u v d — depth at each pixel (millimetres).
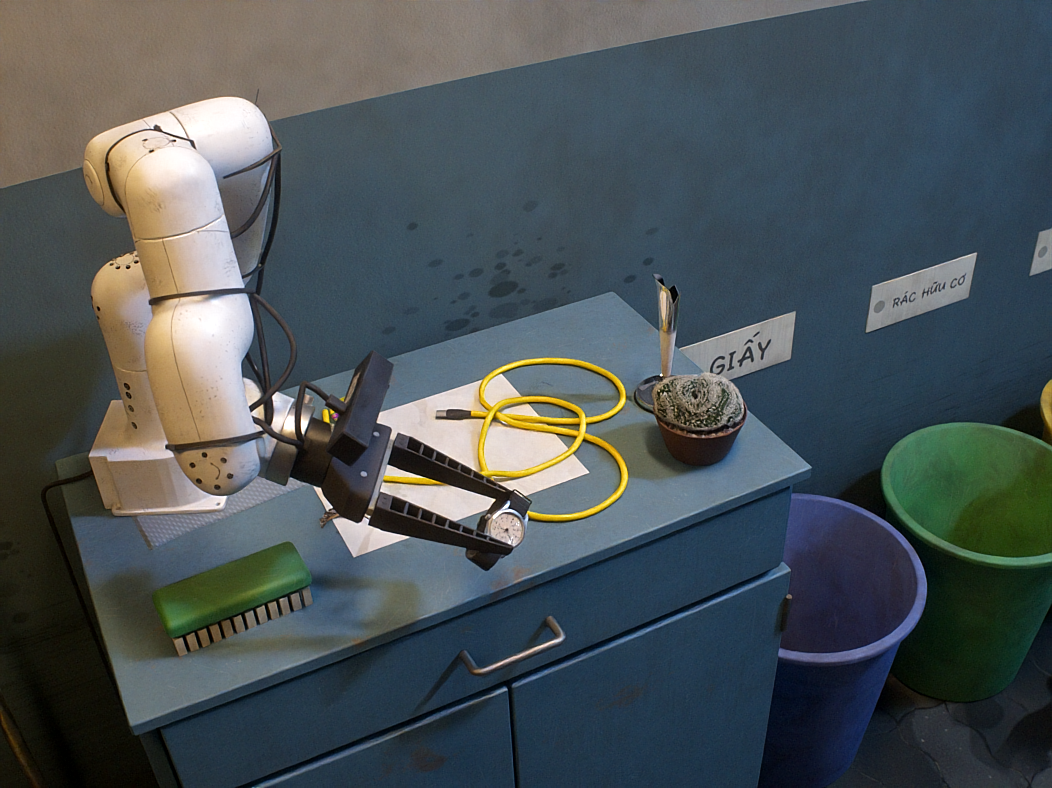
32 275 1248
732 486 1281
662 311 1336
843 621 2036
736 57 1534
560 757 1384
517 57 1388
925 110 1750
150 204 915
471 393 1436
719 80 1542
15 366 1293
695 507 1256
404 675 1177
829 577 2016
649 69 1482
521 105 1424
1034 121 1882
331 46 1274
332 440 981
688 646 1383
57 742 1612
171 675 1085
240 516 1267
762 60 1557
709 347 1799
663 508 1256
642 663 1358
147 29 1169
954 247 1953
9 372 1293
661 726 1451
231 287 971
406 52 1319
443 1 1306
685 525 1252
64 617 1506
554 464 1317
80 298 1289
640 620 1311
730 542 1313
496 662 1184
